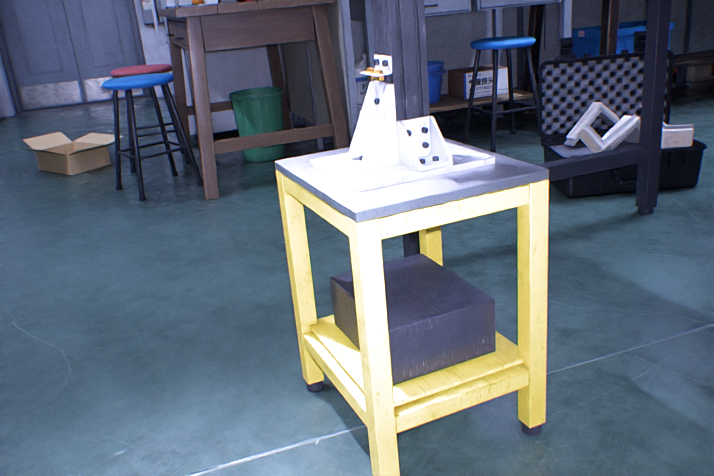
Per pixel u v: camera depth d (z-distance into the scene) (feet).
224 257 6.824
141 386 4.625
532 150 9.875
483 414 3.998
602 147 7.489
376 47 3.422
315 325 4.204
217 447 3.919
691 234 6.340
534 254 3.375
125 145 12.960
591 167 6.479
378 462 3.352
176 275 6.478
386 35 3.322
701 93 12.921
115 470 3.802
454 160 3.440
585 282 5.564
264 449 3.865
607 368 4.344
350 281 3.983
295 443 3.892
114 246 7.435
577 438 3.721
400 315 3.517
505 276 5.810
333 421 4.060
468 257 6.278
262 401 4.327
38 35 18.553
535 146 10.088
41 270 6.922
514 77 12.409
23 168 11.761
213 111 12.204
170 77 9.095
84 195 9.644
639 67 8.106
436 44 11.705
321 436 3.936
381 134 3.386
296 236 3.999
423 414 3.384
